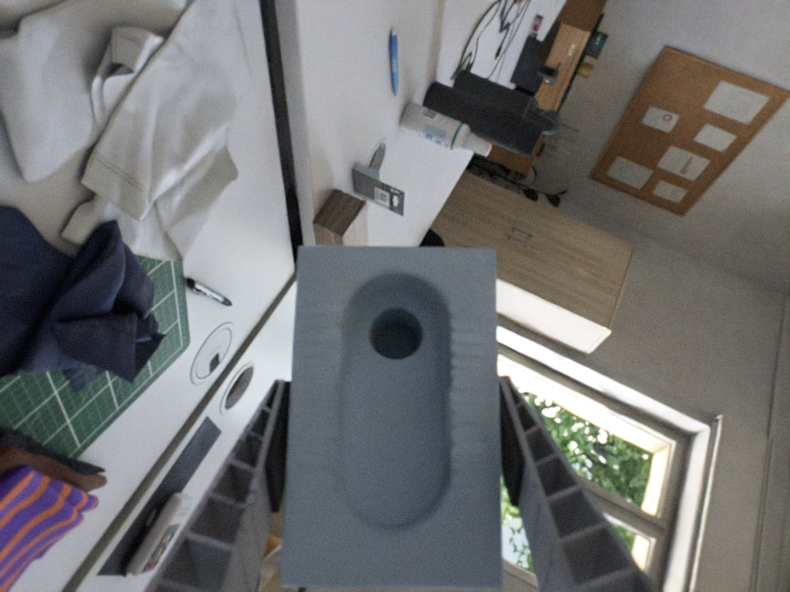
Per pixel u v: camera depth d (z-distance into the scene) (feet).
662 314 13.924
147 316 1.681
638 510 12.061
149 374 2.000
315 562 0.430
